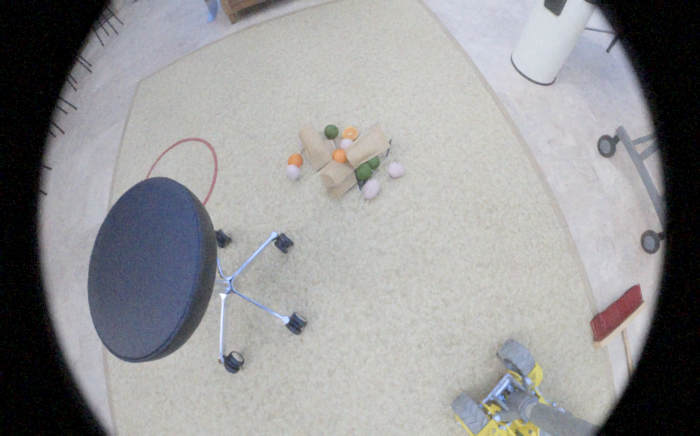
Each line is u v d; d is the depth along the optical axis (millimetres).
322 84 1255
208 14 1749
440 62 1254
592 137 1032
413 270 905
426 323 839
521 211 940
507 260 882
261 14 1603
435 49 1295
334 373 809
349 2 1542
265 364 833
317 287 914
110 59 1858
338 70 1283
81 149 1388
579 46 1302
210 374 828
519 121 1089
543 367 734
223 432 750
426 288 879
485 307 835
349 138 1083
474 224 941
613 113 1081
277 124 1188
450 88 1182
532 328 788
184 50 1575
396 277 902
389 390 775
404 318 852
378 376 794
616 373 659
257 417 769
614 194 917
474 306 841
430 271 898
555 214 920
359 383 791
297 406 777
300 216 1013
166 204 464
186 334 408
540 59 1039
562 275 835
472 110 1126
